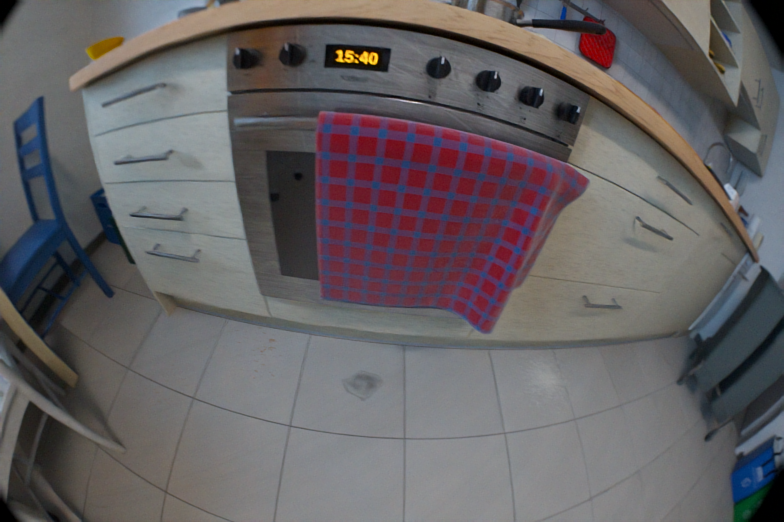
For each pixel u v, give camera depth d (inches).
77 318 23.83
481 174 12.86
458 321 27.38
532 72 11.00
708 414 19.30
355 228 15.57
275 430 23.41
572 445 23.47
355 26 10.18
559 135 13.29
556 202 14.33
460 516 17.84
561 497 17.91
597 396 29.19
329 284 18.98
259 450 21.17
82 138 25.45
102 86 9.76
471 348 35.69
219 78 12.16
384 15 9.30
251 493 17.17
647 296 24.83
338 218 15.17
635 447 20.74
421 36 10.48
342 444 23.65
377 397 28.67
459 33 9.72
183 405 22.26
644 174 14.39
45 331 13.43
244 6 8.23
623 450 21.00
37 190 16.32
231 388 25.91
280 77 12.00
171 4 17.48
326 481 20.11
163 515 11.04
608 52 20.68
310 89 13.98
